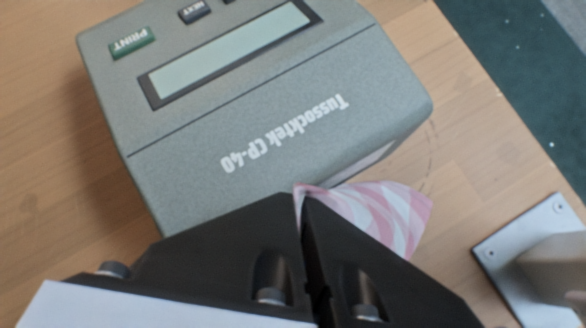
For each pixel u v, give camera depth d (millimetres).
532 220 318
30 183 318
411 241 275
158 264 73
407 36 356
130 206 316
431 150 333
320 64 233
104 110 237
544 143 1247
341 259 91
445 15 1335
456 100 344
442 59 352
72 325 55
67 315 56
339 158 223
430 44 355
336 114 226
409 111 229
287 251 89
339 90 230
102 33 275
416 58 351
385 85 231
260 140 221
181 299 65
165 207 212
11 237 308
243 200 214
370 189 270
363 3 362
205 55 243
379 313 78
